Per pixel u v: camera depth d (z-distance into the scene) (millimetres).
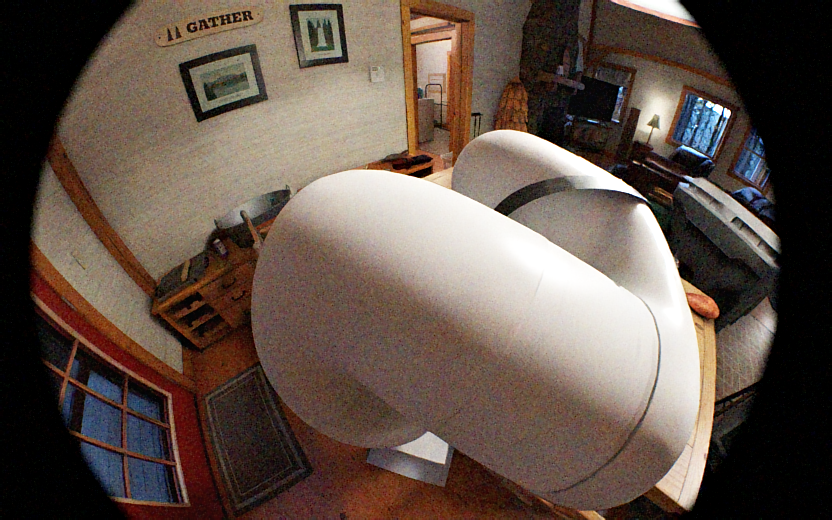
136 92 673
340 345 63
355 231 61
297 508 768
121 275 938
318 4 1015
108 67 481
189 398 1084
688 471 252
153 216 1072
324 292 61
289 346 74
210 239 1439
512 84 2215
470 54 1991
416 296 53
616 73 3482
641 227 86
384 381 58
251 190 1494
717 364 920
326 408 90
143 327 982
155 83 725
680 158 3038
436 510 778
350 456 987
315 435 1062
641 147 3686
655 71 2755
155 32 558
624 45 2955
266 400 1189
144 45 563
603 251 101
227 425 1044
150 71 669
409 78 1779
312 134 1580
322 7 1042
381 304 55
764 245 392
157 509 381
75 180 578
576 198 105
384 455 983
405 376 54
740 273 532
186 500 541
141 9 429
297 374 79
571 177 103
